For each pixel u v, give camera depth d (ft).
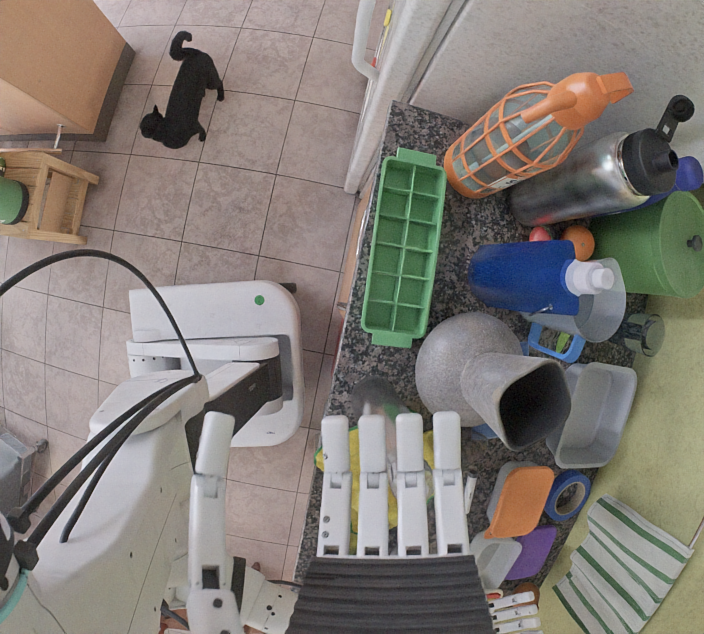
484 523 1.979
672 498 1.368
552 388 1.148
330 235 4.411
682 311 1.590
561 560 2.070
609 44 0.823
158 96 3.914
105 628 0.512
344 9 3.963
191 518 0.432
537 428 1.136
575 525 2.071
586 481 1.933
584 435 1.956
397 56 1.345
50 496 4.509
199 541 0.402
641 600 1.171
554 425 1.101
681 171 0.950
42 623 0.331
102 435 0.791
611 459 1.797
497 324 1.461
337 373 1.753
